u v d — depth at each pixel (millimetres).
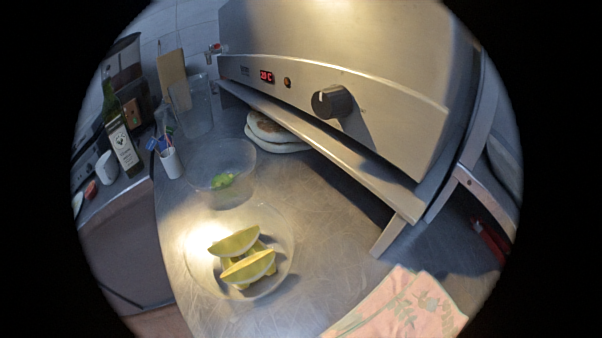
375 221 243
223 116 506
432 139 101
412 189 152
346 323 141
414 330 110
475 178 133
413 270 181
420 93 103
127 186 292
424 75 92
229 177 292
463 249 182
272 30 201
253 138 379
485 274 128
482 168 146
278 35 198
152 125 531
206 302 157
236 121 474
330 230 237
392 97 115
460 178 153
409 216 132
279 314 156
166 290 609
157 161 356
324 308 161
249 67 282
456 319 92
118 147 250
